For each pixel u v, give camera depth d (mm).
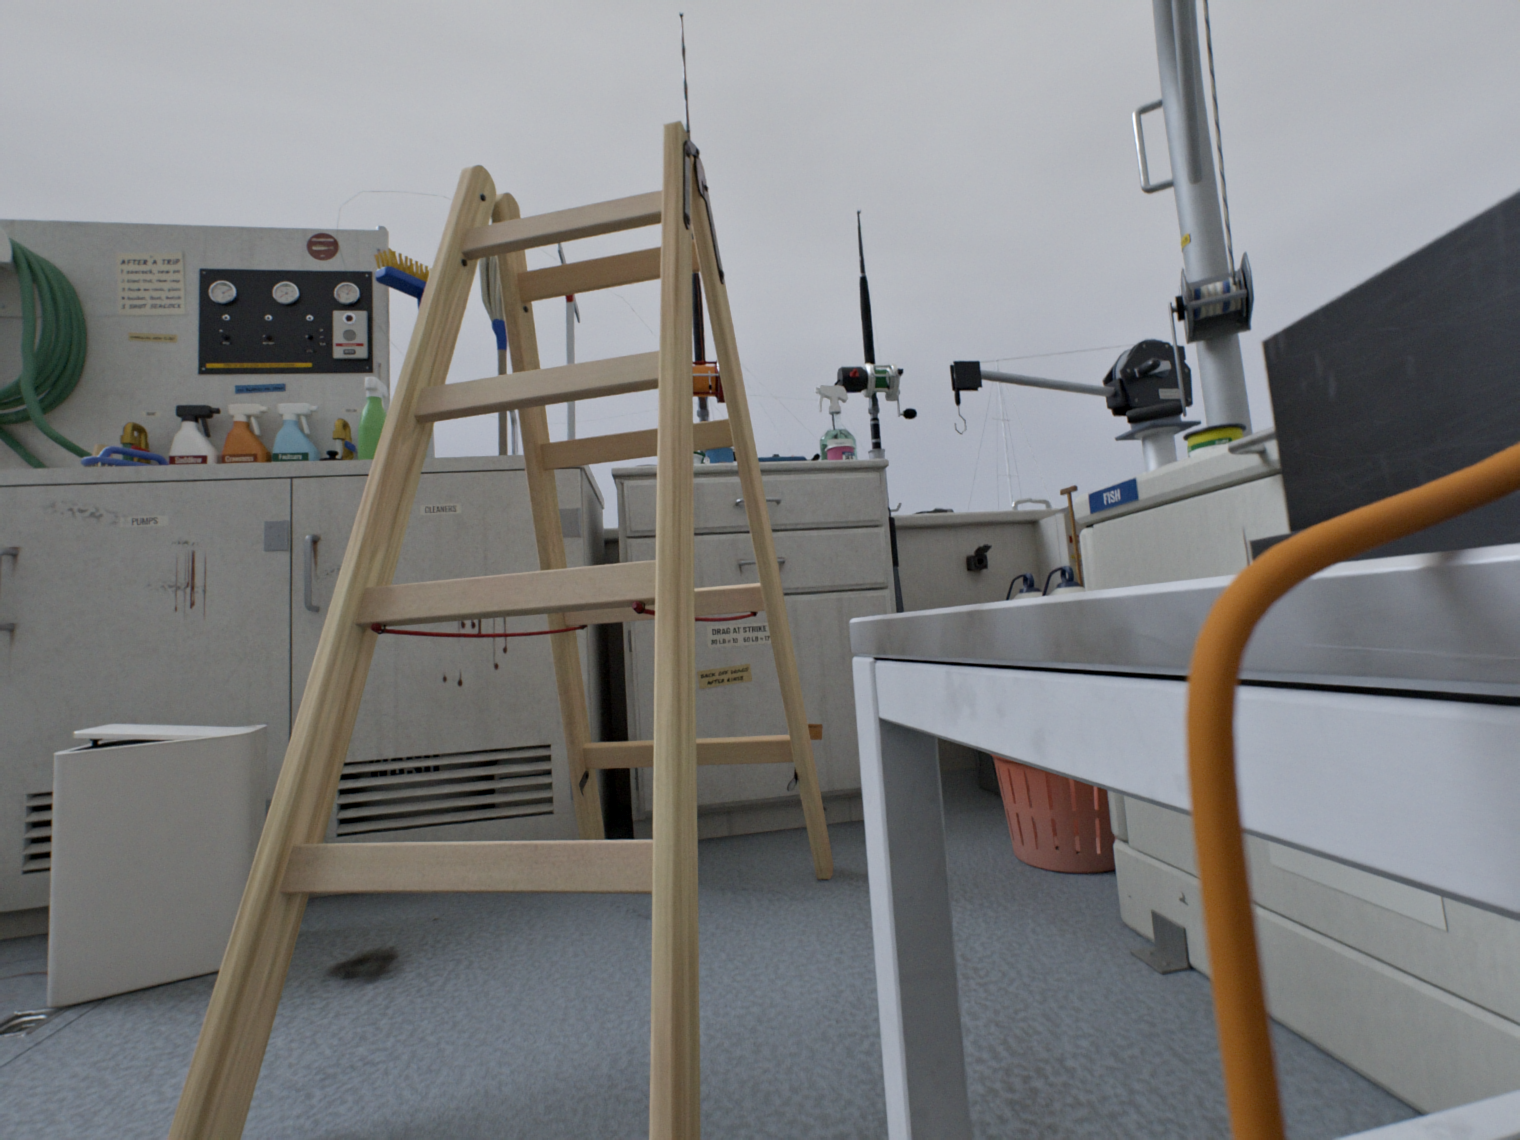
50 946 1006
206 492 1406
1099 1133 615
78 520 1365
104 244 1857
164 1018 949
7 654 1322
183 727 1177
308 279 1926
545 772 1502
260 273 1908
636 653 1592
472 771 1435
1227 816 72
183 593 1380
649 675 1590
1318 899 694
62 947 1004
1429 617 82
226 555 1399
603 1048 797
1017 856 1312
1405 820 87
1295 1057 699
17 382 1680
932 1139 266
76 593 1351
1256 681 116
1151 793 130
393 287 1896
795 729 1232
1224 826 72
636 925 1139
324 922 1249
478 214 1071
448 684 1440
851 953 987
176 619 1373
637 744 1317
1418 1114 615
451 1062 792
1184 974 866
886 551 1733
